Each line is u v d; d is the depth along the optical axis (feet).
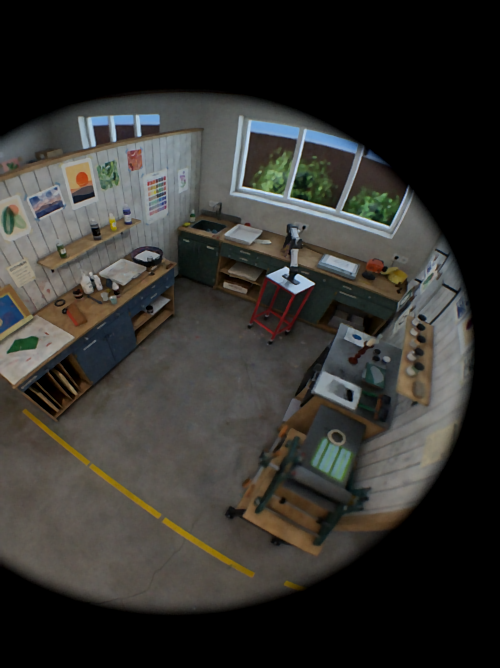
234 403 8.656
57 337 6.754
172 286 9.981
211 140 9.010
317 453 4.883
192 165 9.606
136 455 7.583
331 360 6.234
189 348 10.227
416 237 7.486
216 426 8.144
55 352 6.484
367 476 4.745
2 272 6.034
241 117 7.885
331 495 4.131
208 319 11.280
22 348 6.505
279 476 4.645
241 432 8.004
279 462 5.226
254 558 5.770
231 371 9.494
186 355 10.001
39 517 6.406
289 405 8.141
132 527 6.321
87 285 7.704
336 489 4.150
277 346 10.244
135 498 6.803
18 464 7.347
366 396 5.557
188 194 10.480
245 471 7.238
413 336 5.172
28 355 6.371
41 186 5.618
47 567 5.558
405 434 4.349
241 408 8.534
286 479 4.601
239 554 5.853
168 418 8.337
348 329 6.864
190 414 8.419
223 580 5.451
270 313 11.488
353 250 9.238
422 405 4.314
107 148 6.329
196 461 7.454
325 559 5.578
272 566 5.608
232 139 8.587
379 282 8.395
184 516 6.498
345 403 5.444
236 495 6.819
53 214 6.306
